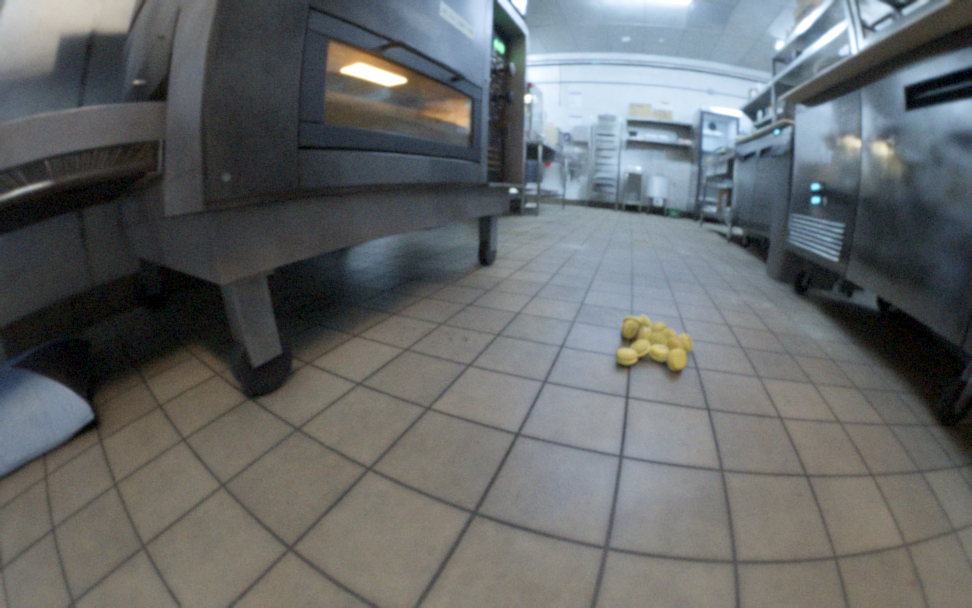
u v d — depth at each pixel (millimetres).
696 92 4760
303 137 419
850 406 456
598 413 532
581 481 393
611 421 511
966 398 235
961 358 480
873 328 840
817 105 863
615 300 1081
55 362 255
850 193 730
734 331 847
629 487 377
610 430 490
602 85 5340
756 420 476
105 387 393
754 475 361
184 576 166
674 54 4560
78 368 328
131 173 292
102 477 212
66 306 517
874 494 246
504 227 2742
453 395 575
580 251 1862
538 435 482
